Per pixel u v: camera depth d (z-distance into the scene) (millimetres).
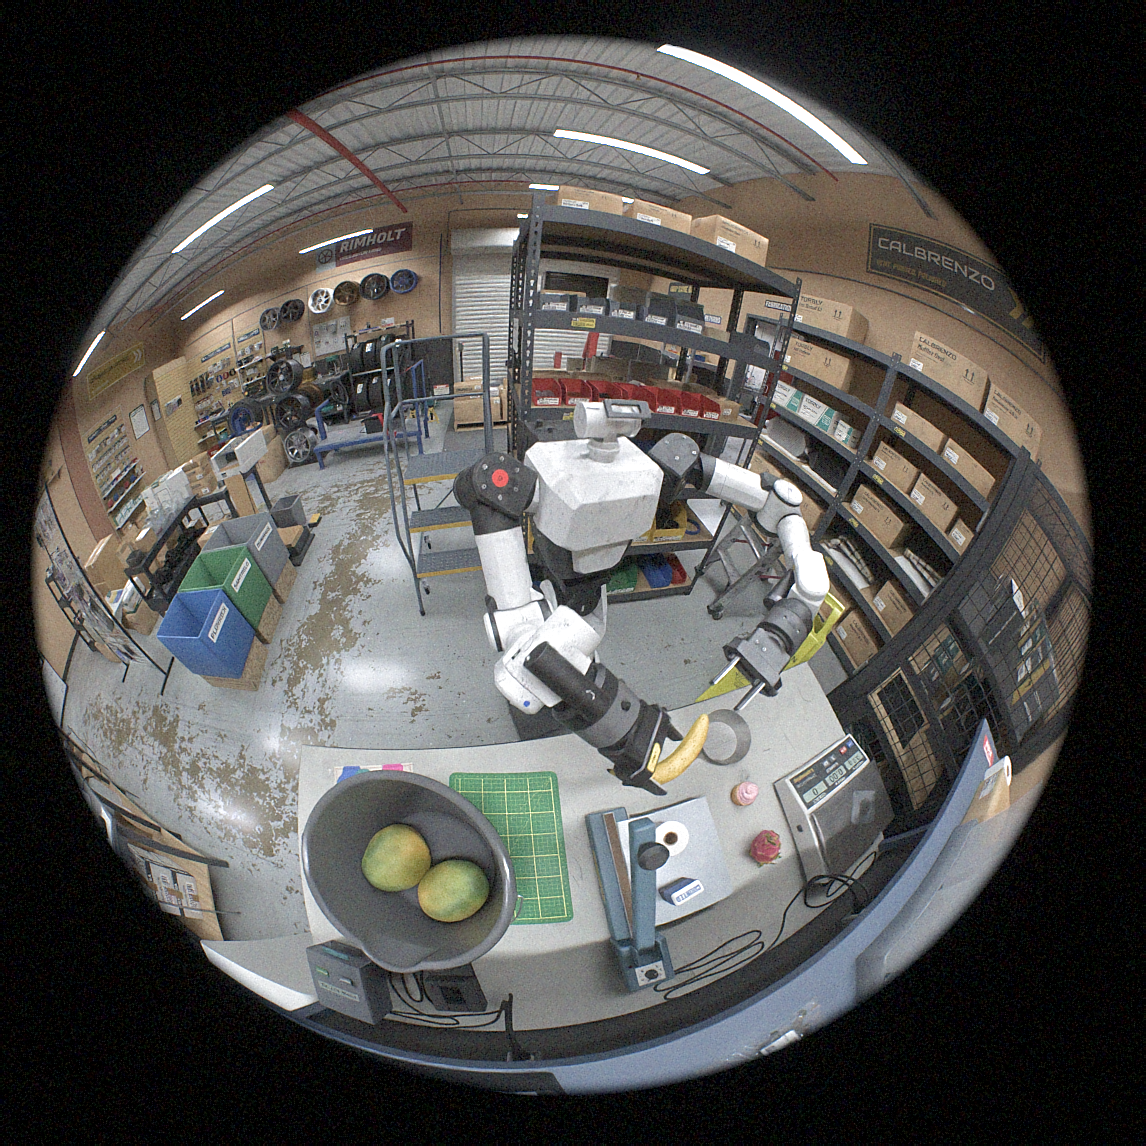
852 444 1740
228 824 679
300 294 2981
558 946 325
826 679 1752
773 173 822
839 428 1768
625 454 636
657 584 2134
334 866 282
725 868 404
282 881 604
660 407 1255
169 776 618
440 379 5041
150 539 933
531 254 733
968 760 158
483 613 2025
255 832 740
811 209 1036
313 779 506
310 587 2006
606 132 1125
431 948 211
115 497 1437
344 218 2254
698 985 205
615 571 2219
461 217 2965
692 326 1022
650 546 1829
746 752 624
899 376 1218
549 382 1287
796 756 632
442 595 2098
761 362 1119
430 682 1643
